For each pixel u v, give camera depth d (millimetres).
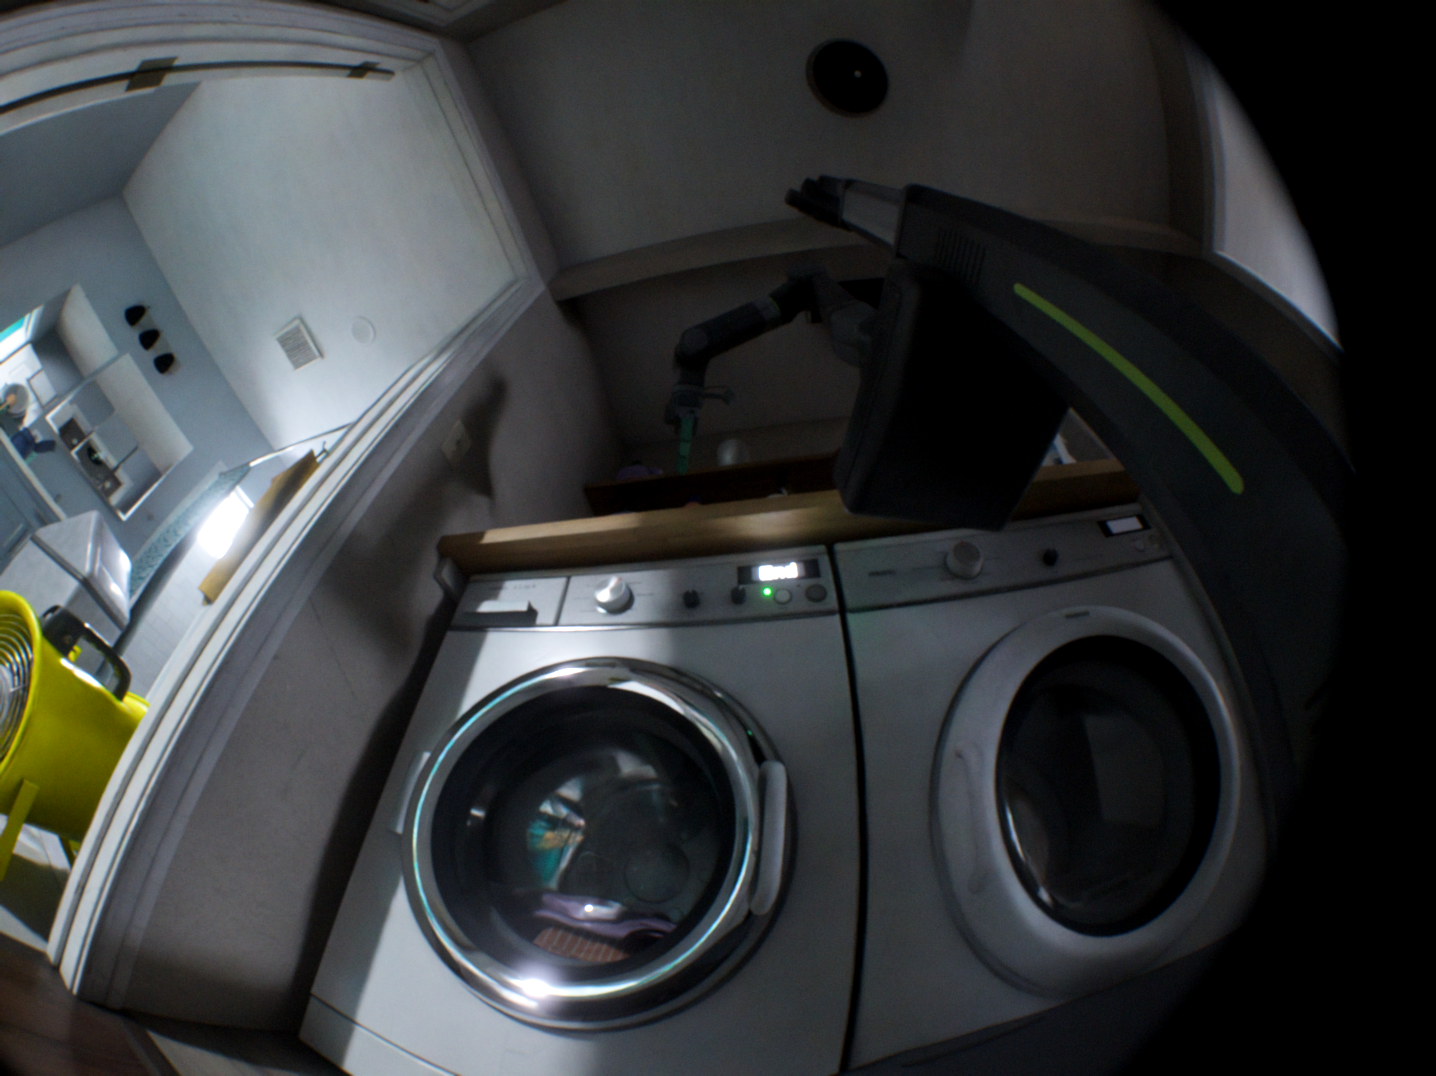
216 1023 267
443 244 1857
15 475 1078
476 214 1397
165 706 433
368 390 2528
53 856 374
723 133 1314
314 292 2117
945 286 301
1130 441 130
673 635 699
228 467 2680
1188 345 78
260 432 2942
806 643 602
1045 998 130
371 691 734
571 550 866
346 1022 351
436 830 536
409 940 445
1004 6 469
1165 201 576
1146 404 115
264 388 2660
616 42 1129
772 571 707
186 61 400
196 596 2361
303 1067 270
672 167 1458
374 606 774
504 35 1153
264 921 420
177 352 2190
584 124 1395
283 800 524
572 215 1680
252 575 601
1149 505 416
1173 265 719
